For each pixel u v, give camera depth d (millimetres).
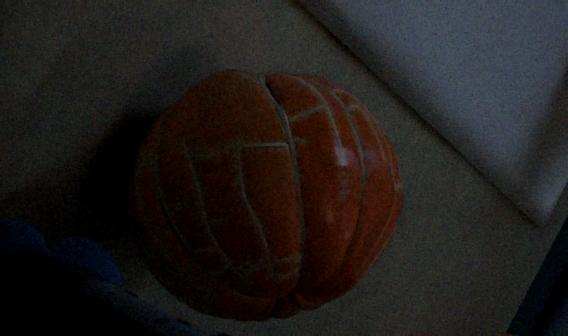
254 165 257
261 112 263
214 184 258
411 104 414
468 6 420
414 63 401
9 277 186
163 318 182
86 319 181
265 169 258
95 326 180
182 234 262
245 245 258
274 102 266
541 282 1970
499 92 486
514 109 511
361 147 269
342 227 263
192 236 261
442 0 399
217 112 264
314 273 265
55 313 183
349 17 347
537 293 1969
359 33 357
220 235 258
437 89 428
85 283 184
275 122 262
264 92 268
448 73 430
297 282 267
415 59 400
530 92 520
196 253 262
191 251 263
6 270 186
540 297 1971
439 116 441
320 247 262
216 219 258
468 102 460
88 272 193
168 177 263
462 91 450
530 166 567
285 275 263
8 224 192
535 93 526
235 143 259
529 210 598
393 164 282
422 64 407
